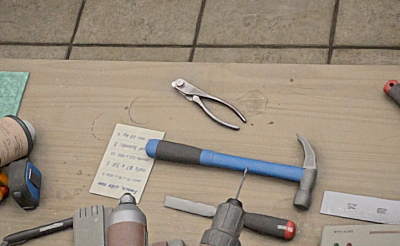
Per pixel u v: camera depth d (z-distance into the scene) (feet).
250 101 5.066
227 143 4.970
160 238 4.794
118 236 3.957
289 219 4.631
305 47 8.640
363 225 4.371
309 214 4.613
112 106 5.334
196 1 9.308
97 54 9.342
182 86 5.194
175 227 4.801
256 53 8.749
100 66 5.516
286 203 4.681
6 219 5.147
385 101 4.815
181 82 5.187
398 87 4.750
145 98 5.293
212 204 4.805
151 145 4.999
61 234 4.989
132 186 4.999
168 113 5.190
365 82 4.910
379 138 4.715
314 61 8.503
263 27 8.883
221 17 9.101
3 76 5.683
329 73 5.006
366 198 4.553
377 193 4.563
